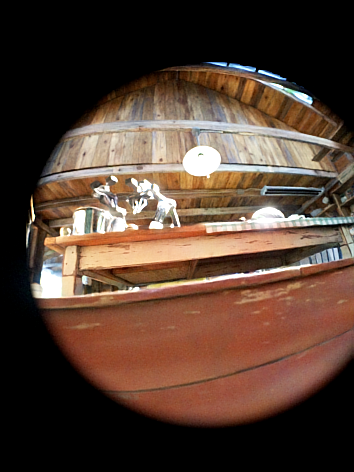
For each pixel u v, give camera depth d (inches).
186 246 30.46
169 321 12.98
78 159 75.58
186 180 100.73
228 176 103.12
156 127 59.71
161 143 87.70
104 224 31.29
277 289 15.47
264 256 61.60
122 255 27.92
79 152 77.27
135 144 84.61
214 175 100.36
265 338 13.70
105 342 11.57
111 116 90.97
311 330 14.57
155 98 104.25
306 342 14.09
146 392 10.80
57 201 90.85
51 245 24.51
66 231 26.50
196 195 108.73
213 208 135.88
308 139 75.63
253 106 119.05
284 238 34.78
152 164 82.38
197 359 12.31
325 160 110.49
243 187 116.46
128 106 96.89
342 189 99.95
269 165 96.42
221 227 30.25
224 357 12.67
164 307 13.29
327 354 13.94
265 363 13.16
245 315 14.14
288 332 14.18
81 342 11.17
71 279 24.27
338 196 102.98
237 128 67.51
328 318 15.26
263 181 112.97
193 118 100.70
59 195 88.76
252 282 14.32
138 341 12.06
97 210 30.21
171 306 13.41
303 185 123.68
